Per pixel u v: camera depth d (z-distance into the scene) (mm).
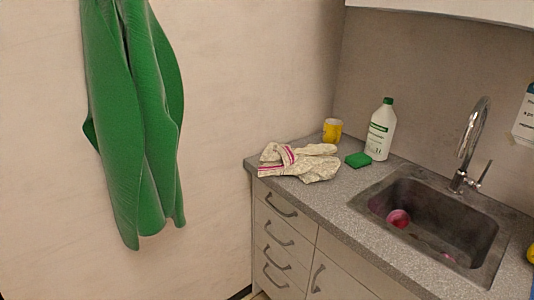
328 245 834
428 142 988
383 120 978
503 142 788
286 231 1002
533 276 549
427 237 913
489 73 771
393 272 612
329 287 889
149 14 612
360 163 984
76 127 624
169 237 945
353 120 1227
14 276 618
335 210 782
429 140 983
